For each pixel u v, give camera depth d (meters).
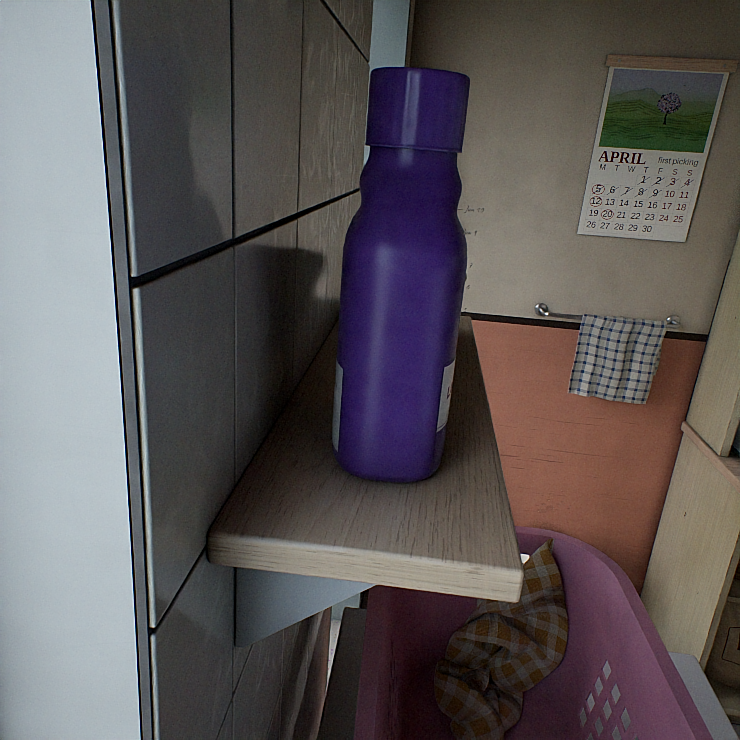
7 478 0.244
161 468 0.250
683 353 1.956
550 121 1.774
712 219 1.819
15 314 0.220
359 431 0.362
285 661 0.616
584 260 1.891
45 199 0.206
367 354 0.345
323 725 0.803
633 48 1.697
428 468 0.375
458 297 0.348
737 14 1.652
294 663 0.677
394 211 0.334
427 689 0.862
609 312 1.935
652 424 2.042
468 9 1.703
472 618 0.865
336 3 0.524
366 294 0.335
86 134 0.197
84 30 0.187
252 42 0.311
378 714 0.593
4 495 0.246
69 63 0.191
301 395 0.498
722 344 1.832
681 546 1.961
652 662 0.674
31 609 0.264
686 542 1.930
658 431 2.048
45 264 0.213
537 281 1.925
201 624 0.327
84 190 0.203
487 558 0.313
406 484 0.377
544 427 2.083
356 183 0.776
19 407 0.233
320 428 0.442
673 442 2.056
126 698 0.276
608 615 0.789
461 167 1.837
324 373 0.551
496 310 1.967
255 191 0.341
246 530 0.320
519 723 0.824
